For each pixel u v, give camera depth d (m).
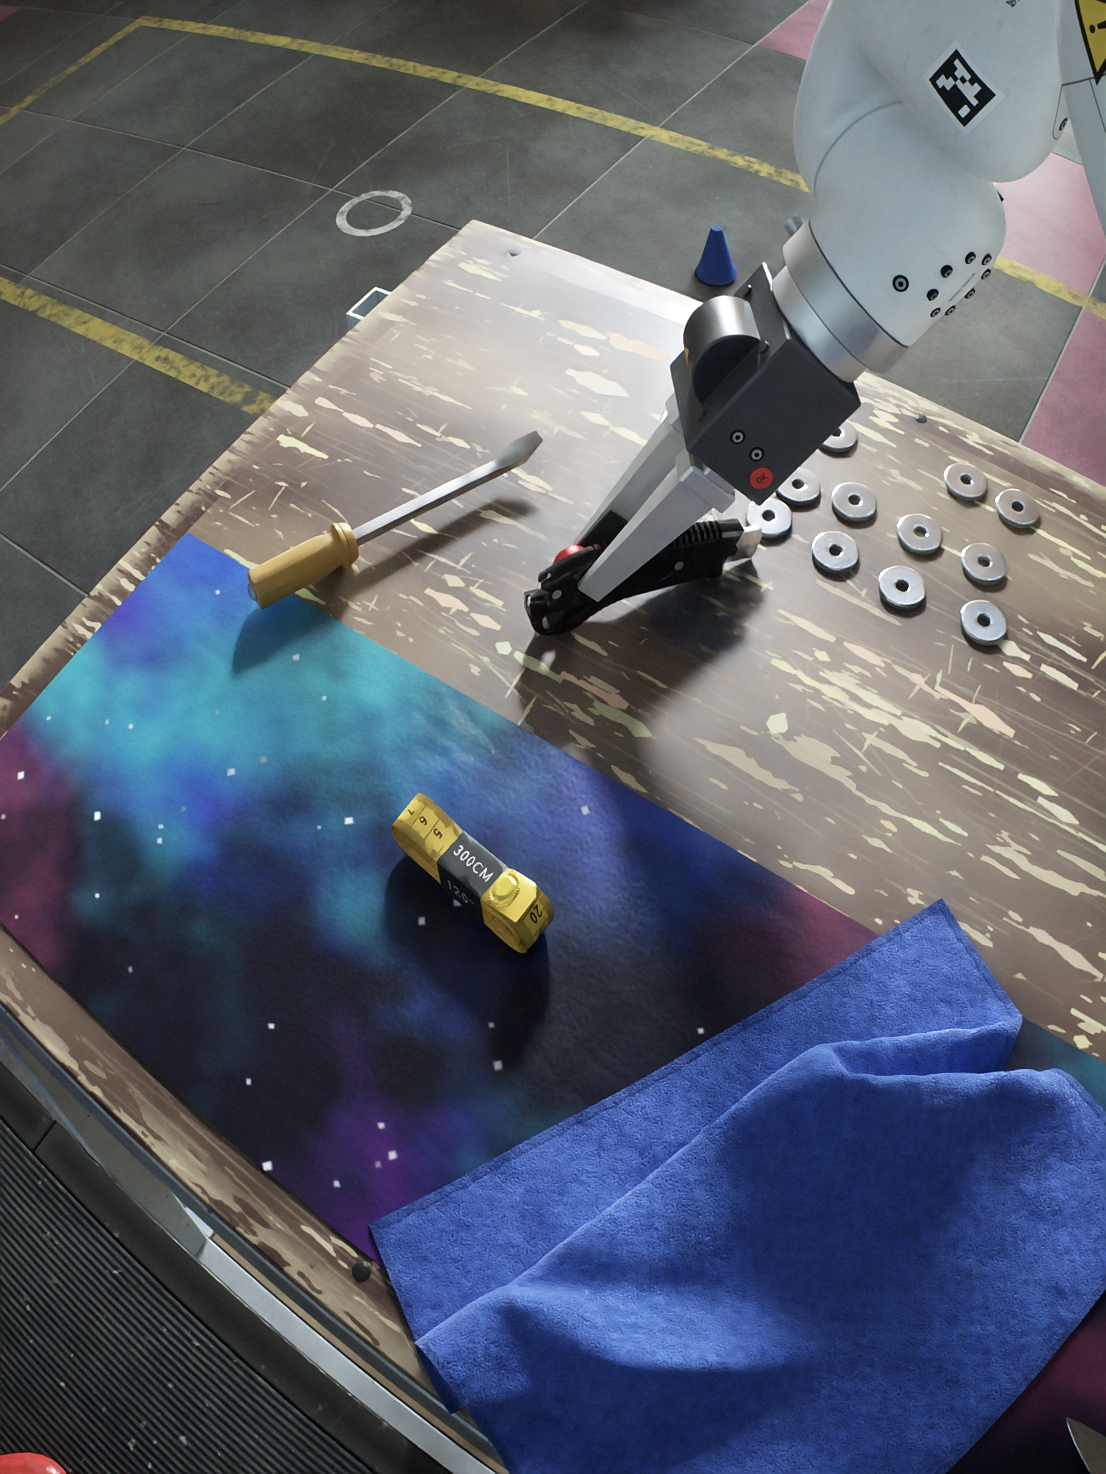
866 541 0.788
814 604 0.761
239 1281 1.149
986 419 2.043
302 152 2.694
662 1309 0.530
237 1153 0.592
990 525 0.790
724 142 2.589
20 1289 0.562
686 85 2.753
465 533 0.813
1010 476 0.815
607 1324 0.519
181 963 0.652
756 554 0.787
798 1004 0.615
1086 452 1.991
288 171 2.649
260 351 2.268
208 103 2.909
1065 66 0.353
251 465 0.867
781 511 0.801
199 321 2.346
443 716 0.731
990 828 0.665
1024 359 2.132
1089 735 0.694
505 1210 0.568
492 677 0.746
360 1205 0.574
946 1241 0.540
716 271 2.268
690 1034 0.613
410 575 0.796
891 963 0.623
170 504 2.053
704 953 0.637
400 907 0.664
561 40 2.932
